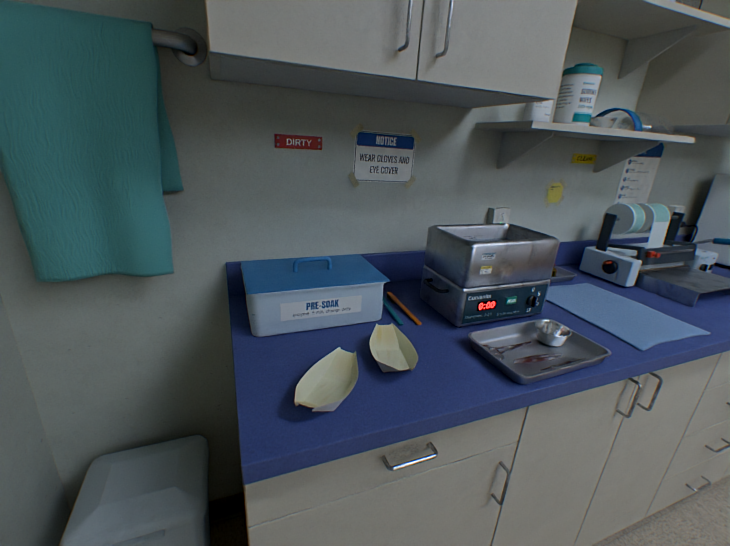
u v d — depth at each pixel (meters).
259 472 0.516
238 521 1.309
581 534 1.140
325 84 0.819
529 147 1.091
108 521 0.815
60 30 0.665
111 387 1.007
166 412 1.094
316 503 0.644
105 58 0.701
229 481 1.272
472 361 0.783
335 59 0.638
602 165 1.365
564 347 0.860
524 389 0.701
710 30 1.109
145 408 1.065
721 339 0.950
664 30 1.134
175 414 1.107
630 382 0.917
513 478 0.867
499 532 0.935
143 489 0.880
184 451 0.996
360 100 0.989
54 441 1.000
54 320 0.899
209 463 1.215
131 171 0.772
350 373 0.694
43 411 0.963
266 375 0.695
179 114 0.847
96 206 0.784
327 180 1.031
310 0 0.594
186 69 0.823
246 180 0.951
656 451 1.133
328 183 1.035
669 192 1.626
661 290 1.228
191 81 0.834
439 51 0.701
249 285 0.807
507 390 0.695
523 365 0.778
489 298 0.905
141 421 1.074
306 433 0.564
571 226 1.467
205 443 1.055
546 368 0.760
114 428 1.051
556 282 1.296
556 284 1.276
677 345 0.905
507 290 0.919
